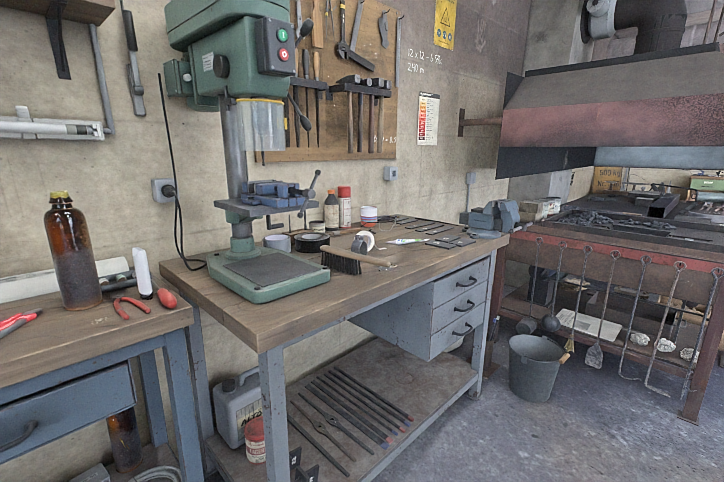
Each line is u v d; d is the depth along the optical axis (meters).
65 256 0.805
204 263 1.180
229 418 1.270
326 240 1.315
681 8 2.337
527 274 3.150
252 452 1.243
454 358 1.882
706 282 1.567
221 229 1.340
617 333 1.977
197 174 1.241
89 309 0.850
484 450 1.516
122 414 1.111
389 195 2.000
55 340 0.716
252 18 0.800
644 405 1.794
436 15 1.986
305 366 1.791
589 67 1.903
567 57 2.647
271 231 1.497
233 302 0.889
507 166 2.213
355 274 1.066
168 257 1.226
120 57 1.031
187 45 1.039
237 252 1.110
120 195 1.094
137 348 0.819
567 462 1.466
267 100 0.865
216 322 1.399
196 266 1.150
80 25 0.960
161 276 1.222
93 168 1.035
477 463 1.454
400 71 1.870
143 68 1.074
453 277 1.394
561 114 1.826
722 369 2.095
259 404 1.345
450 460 1.466
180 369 0.898
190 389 0.928
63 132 0.919
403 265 1.170
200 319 1.253
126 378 0.815
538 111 1.899
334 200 1.599
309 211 1.619
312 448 1.321
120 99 1.049
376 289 0.995
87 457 1.173
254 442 1.230
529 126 1.944
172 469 1.146
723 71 1.490
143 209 1.144
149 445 1.264
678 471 1.438
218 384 1.355
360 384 1.654
